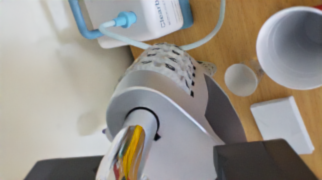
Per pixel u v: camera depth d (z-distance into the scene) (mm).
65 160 59
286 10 266
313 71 300
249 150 56
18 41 448
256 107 435
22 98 446
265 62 305
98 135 539
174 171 75
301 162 51
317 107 392
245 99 458
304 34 363
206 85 106
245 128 479
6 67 433
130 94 70
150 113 70
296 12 288
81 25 428
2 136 422
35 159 453
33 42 464
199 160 74
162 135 72
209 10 440
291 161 51
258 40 295
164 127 72
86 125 522
